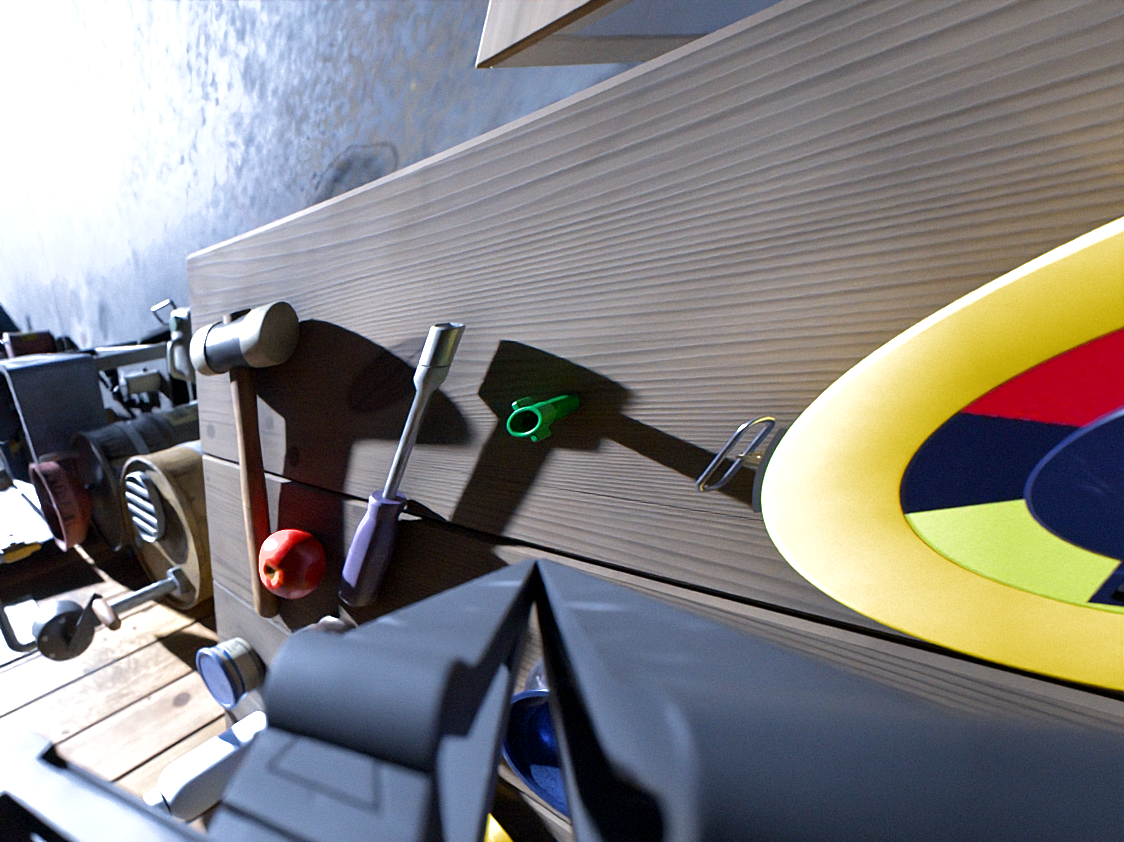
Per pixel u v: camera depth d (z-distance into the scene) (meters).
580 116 0.179
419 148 0.928
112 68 1.658
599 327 0.192
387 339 0.267
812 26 0.141
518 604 0.079
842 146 0.142
